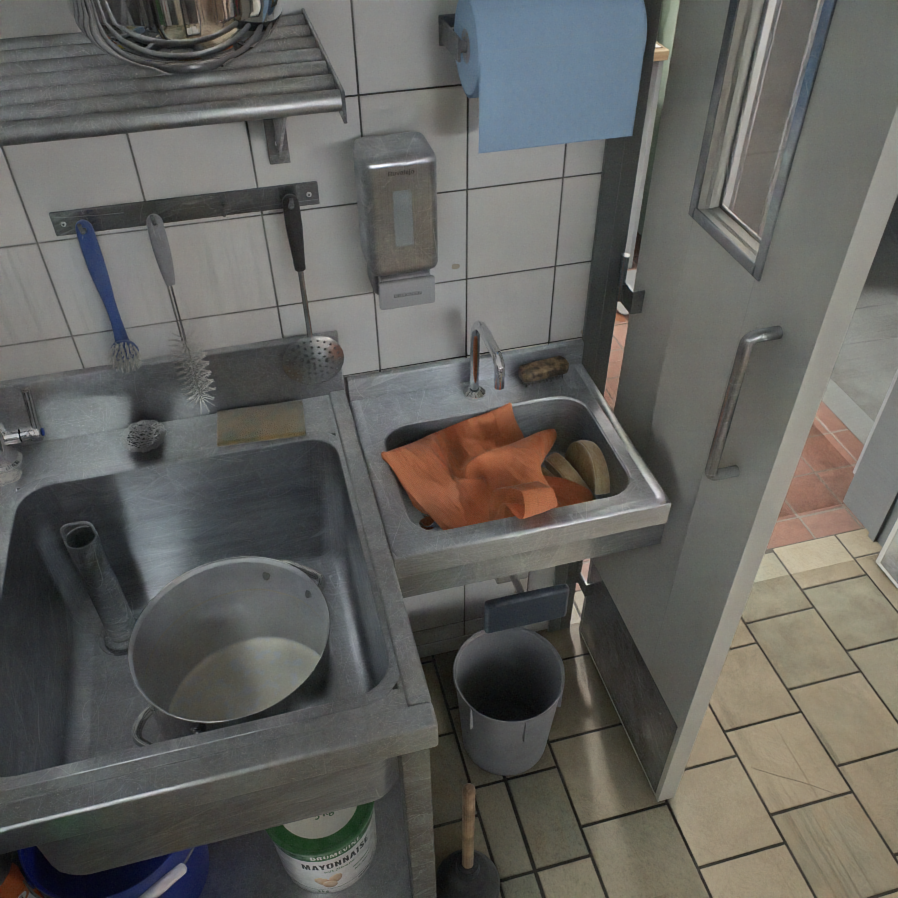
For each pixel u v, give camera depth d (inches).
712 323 49.56
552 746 77.05
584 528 51.68
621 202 55.16
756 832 71.08
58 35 40.33
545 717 69.20
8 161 44.43
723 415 46.12
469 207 53.03
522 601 55.61
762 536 50.18
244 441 54.74
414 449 55.10
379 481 53.78
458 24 44.02
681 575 59.91
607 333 62.19
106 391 54.11
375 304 55.99
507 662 77.11
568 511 51.74
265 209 49.38
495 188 52.63
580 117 45.09
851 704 79.93
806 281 40.36
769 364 44.61
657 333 56.80
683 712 63.91
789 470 46.60
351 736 39.20
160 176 46.92
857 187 35.89
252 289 52.90
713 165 47.58
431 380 60.54
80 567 51.97
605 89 44.42
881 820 71.73
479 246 55.05
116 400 54.74
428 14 44.97
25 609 49.24
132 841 44.49
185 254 50.27
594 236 56.63
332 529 60.83
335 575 61.85
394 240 48.98
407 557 49.23
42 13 40.49
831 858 69.44
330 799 47.00
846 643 85.04
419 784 46.35
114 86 35.35
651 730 71.04
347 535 58.91
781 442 44.83
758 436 46.89
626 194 54.86
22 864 51.31
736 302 46.65
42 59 37.60
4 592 46.53
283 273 52.73
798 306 41.31
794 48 106.05
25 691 46.78
